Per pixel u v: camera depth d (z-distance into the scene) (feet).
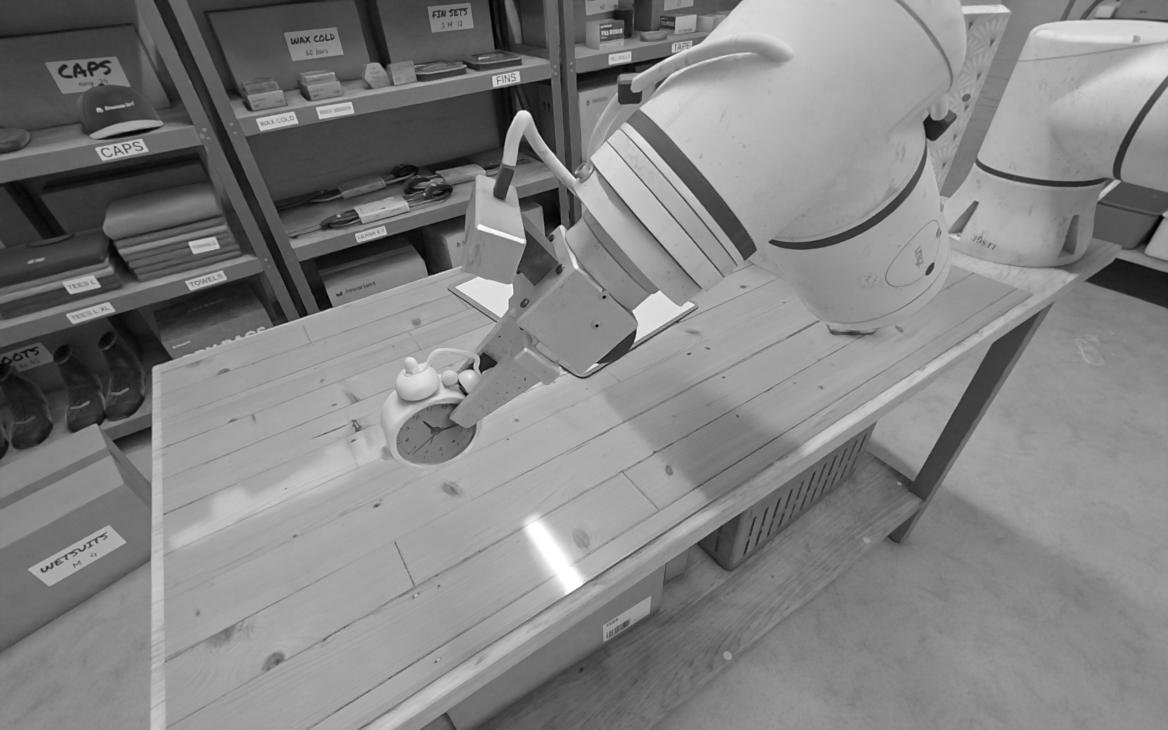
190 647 1.323
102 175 5.321
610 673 3.096
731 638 3.208
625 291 0.934
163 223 4.821
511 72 5.649
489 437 1.832
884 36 0.696
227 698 1.225
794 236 0.964
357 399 2.035
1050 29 2.207
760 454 1.699
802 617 3.856
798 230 0.943
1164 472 4.642
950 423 3.483
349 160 6.759
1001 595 3.892
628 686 3.036
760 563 3.577
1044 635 3.660
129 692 3.734
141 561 4.511
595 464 1.708
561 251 0.966
